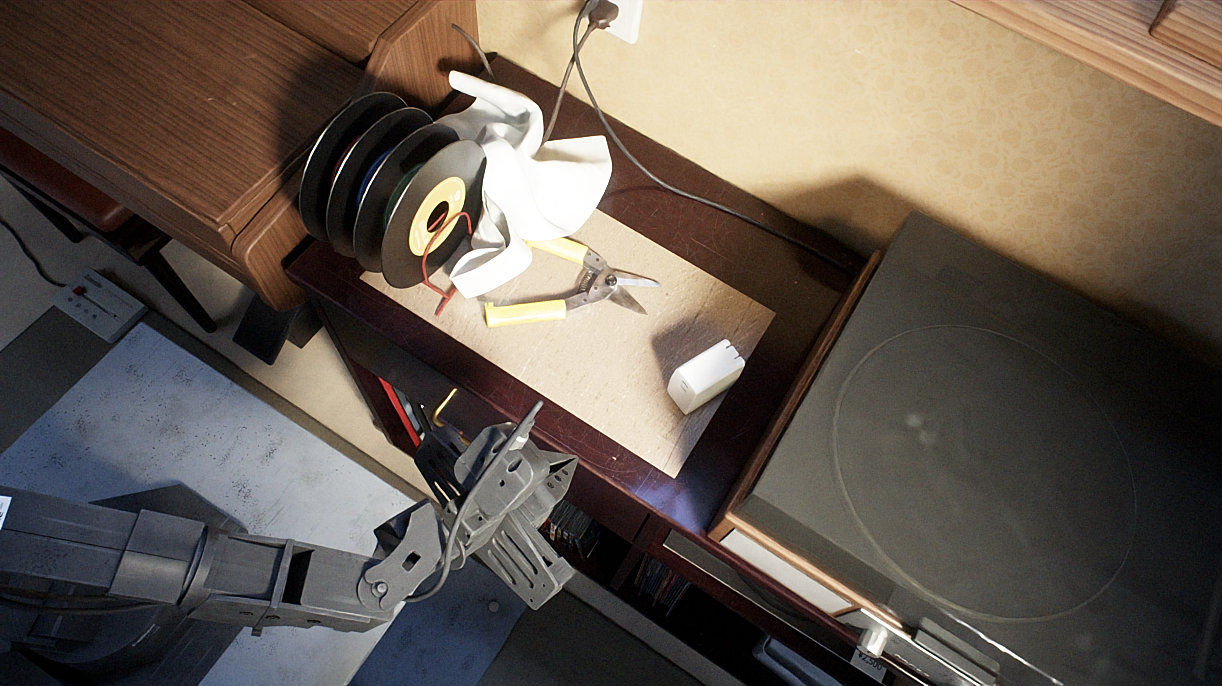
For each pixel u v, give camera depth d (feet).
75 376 5.105
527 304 2.807
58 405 2.692
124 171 2.772
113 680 2.325
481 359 2.771
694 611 4.396
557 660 4.602
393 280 2.621
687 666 4.663
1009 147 2.418
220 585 1.456
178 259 5.547
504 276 2.819
